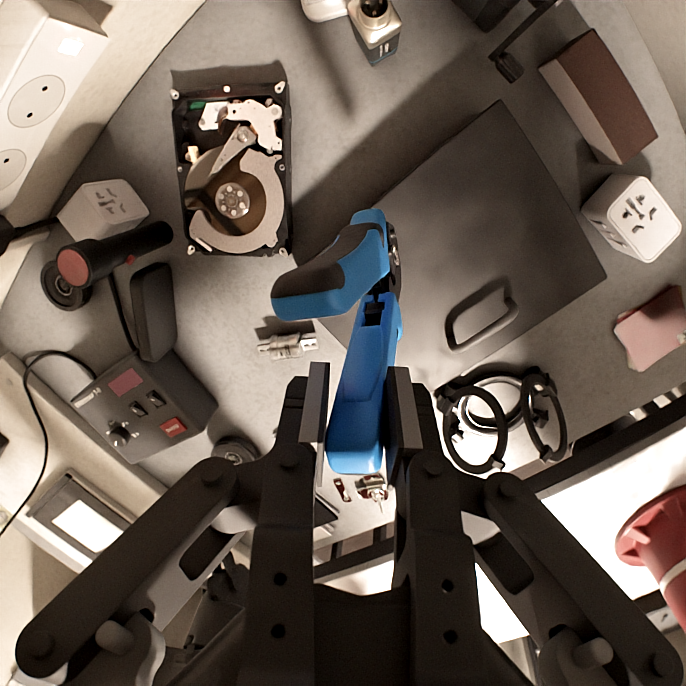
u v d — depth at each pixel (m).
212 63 0.271
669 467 0.406
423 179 0.261
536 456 0.448
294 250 0.349
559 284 0.288
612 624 0.058
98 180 0.329
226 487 0.082
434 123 0.281
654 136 0.230
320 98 0.280
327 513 0.527
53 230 0.360
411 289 0.305
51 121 0.200
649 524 0.447
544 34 0.235
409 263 0.294
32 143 0.202
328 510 0.525
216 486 0.082
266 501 0.079
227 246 0.330
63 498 0.564
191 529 0.073
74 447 0.509
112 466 0.518
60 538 0.648
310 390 0.110
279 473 0.086
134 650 0.059
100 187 0.292
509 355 0.381
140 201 0.335
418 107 0.277
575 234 0.266
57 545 0.701
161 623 0.073
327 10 0.239
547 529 0.076
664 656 0.051
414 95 0.272
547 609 0.070
